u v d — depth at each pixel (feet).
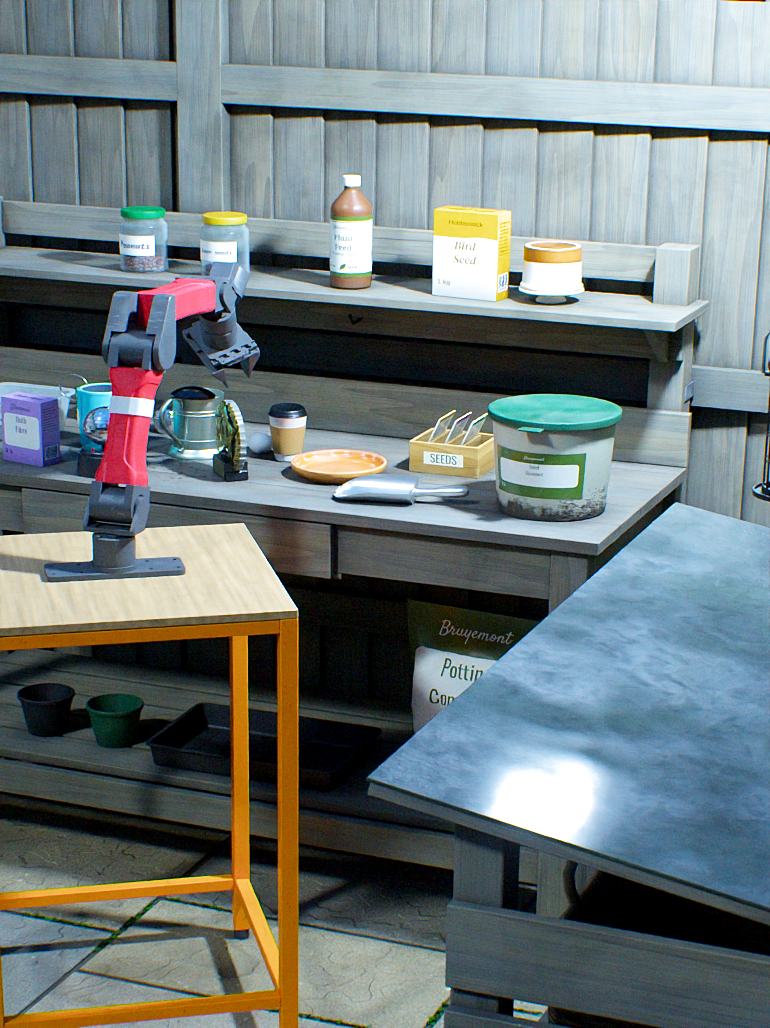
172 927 12.862
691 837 6.223
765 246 12.798
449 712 6.735
